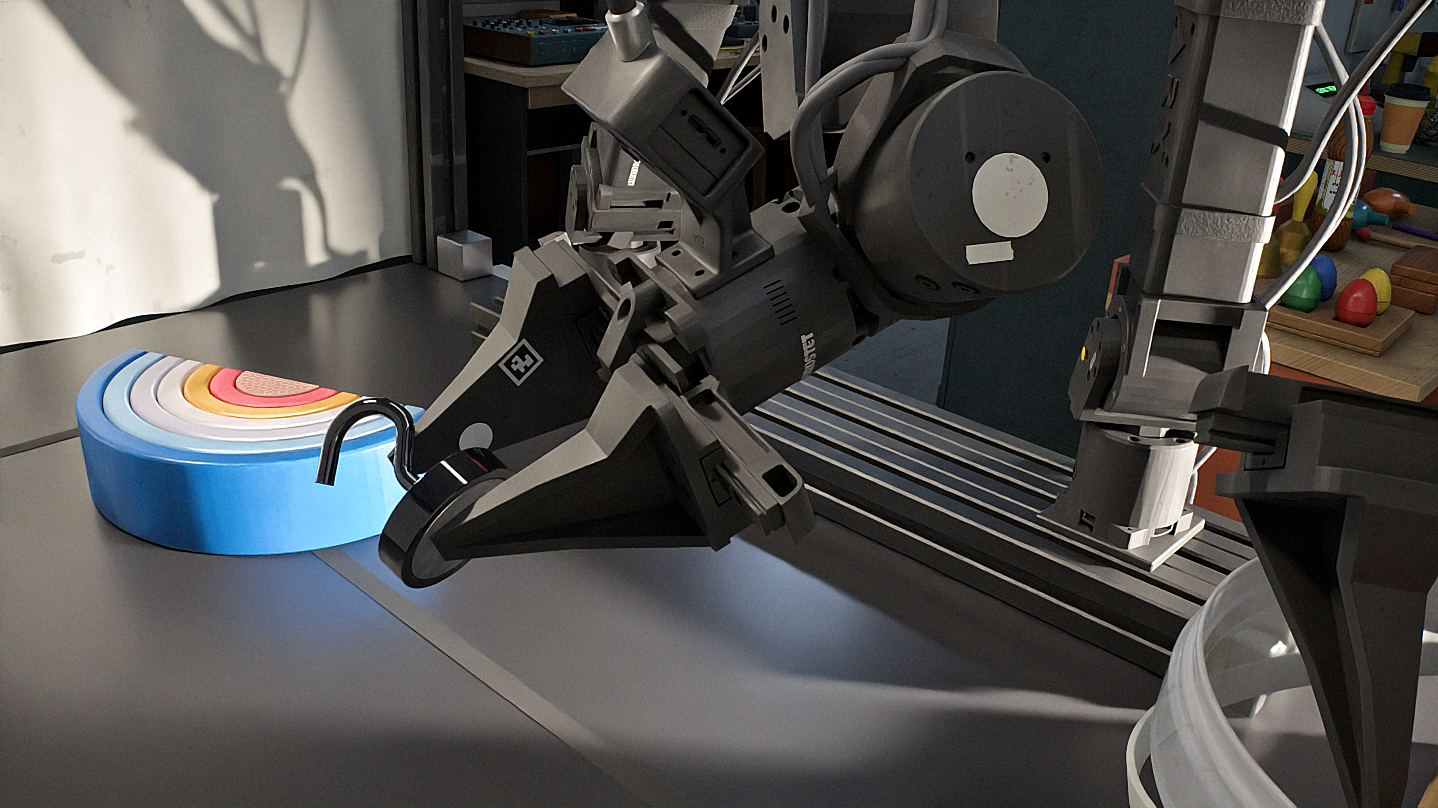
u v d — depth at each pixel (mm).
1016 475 715
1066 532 648
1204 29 515
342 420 384
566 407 419
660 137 325
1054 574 631
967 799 516
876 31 379
